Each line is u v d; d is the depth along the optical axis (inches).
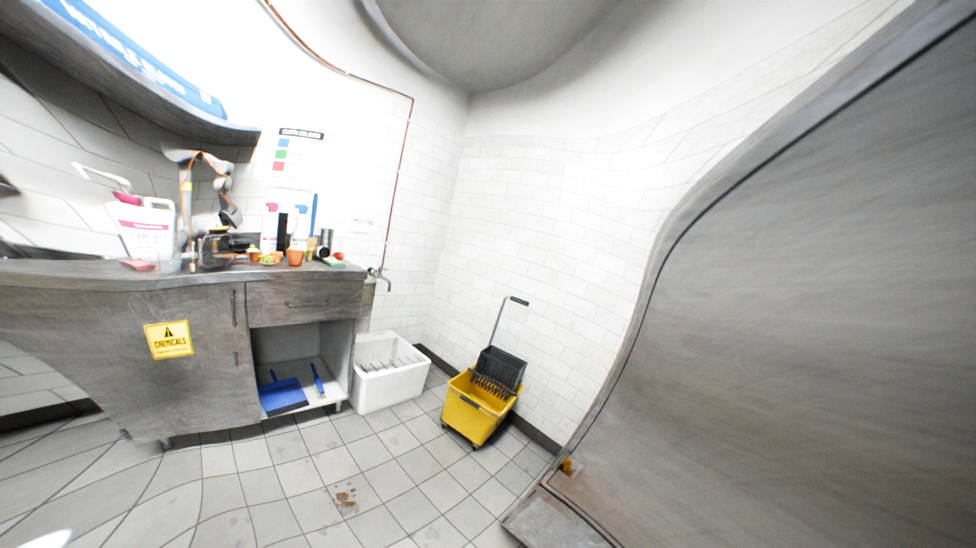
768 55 26.00
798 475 12.37
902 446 11.28
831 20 24.91
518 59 39.00
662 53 29.95
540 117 43.28
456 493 41.69
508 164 55.71
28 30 20.80
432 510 37.63
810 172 11.47
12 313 18.47
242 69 29.33
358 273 42.14
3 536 24.67
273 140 38.47
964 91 10.67
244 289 32.09
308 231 52.92
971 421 10.79
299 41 31.03
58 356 20.34
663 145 29.05
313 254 47.01
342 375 55.48
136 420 26.04
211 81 28.22
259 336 55.07
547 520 24.18
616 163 33.20
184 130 26.38
